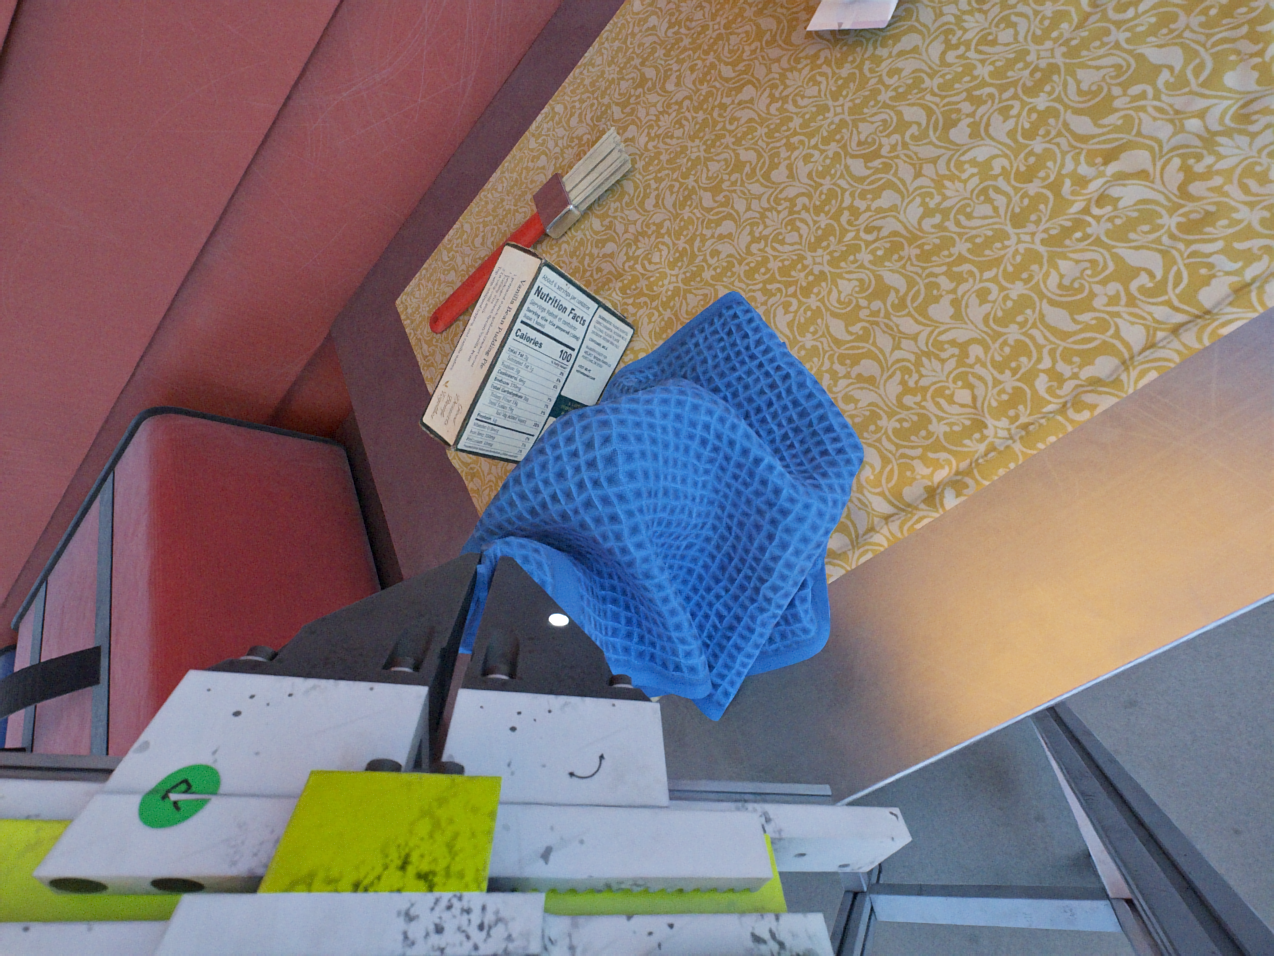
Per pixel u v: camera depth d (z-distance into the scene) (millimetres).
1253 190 177
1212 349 177
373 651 107
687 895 87
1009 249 214
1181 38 195
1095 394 191
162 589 389
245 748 83
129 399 517
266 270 481
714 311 273
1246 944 215
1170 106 194
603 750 96
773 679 236
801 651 226
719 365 265
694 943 76
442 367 418
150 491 432
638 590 204
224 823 74
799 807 106
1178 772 743
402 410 440
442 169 479
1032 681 187
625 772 94
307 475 548
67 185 373
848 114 263
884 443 227
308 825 68
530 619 130
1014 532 197
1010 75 225
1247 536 165
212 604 401
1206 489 171
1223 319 176
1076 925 677
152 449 454
